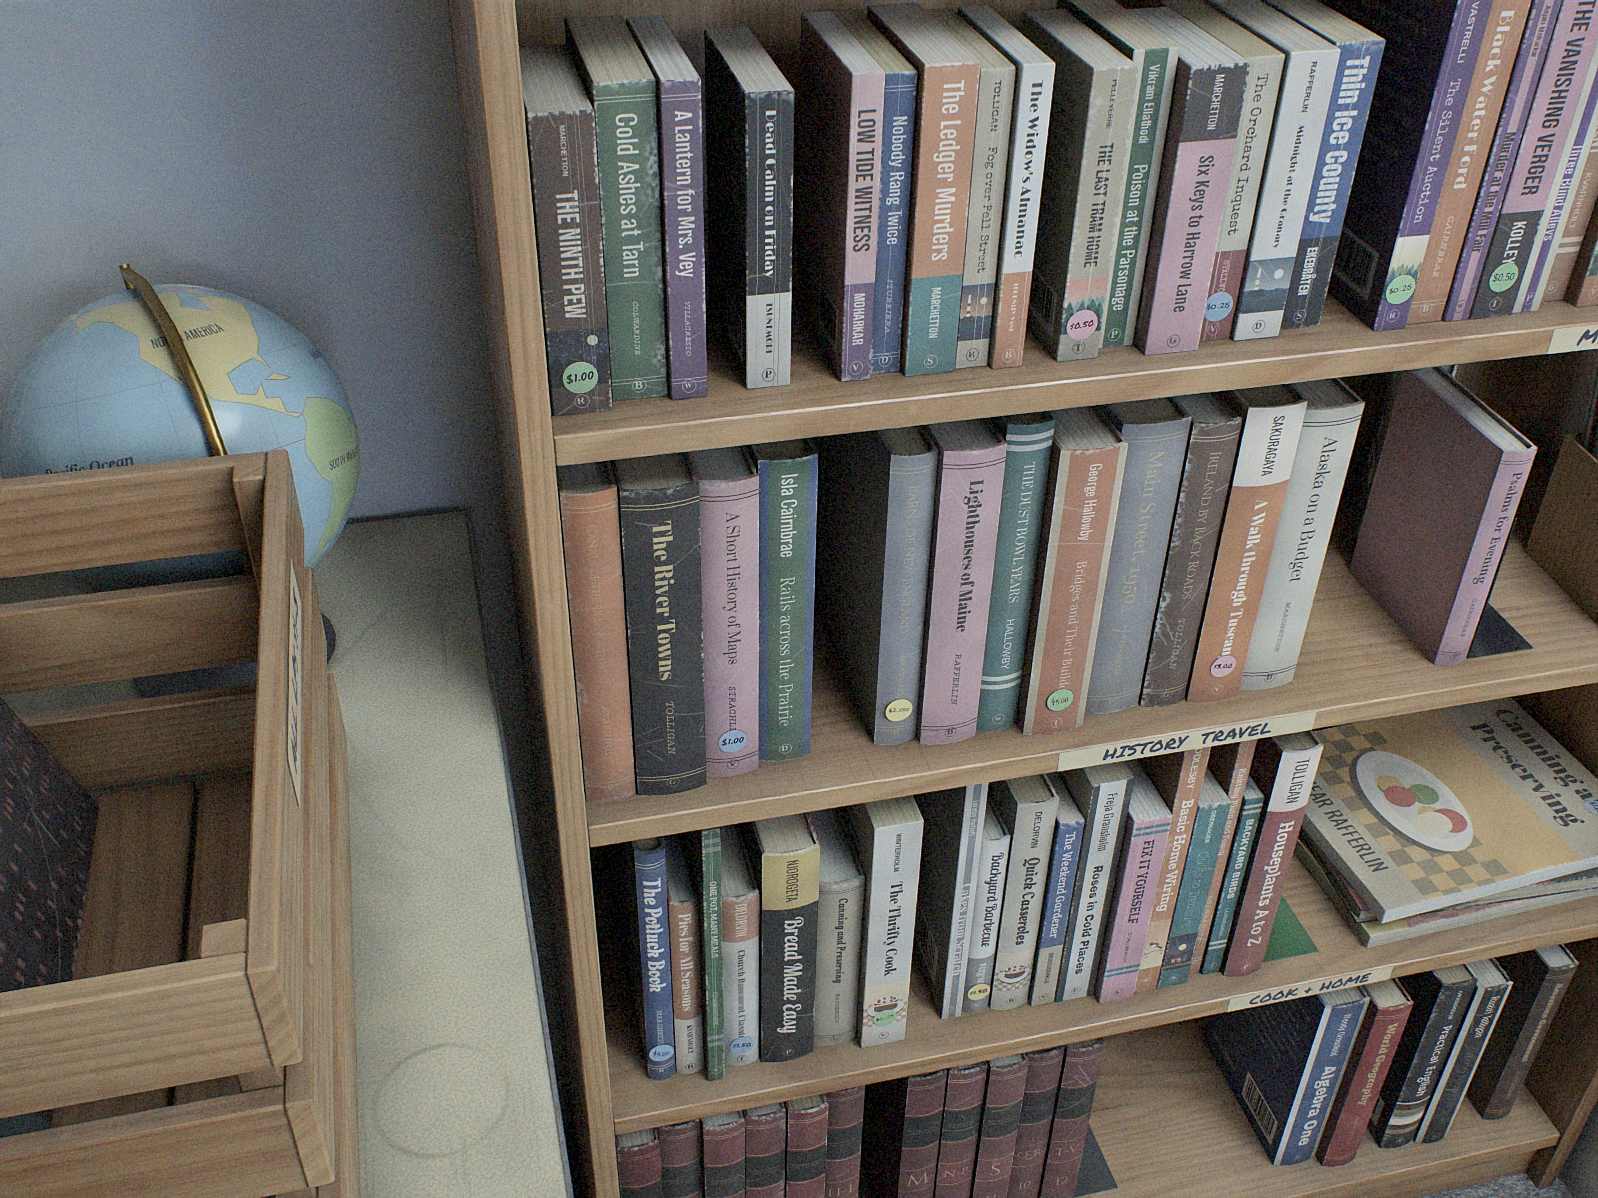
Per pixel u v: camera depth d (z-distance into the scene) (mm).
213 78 976
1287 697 1131
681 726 1008
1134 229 893
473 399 1147
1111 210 870
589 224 799
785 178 819
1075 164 856
